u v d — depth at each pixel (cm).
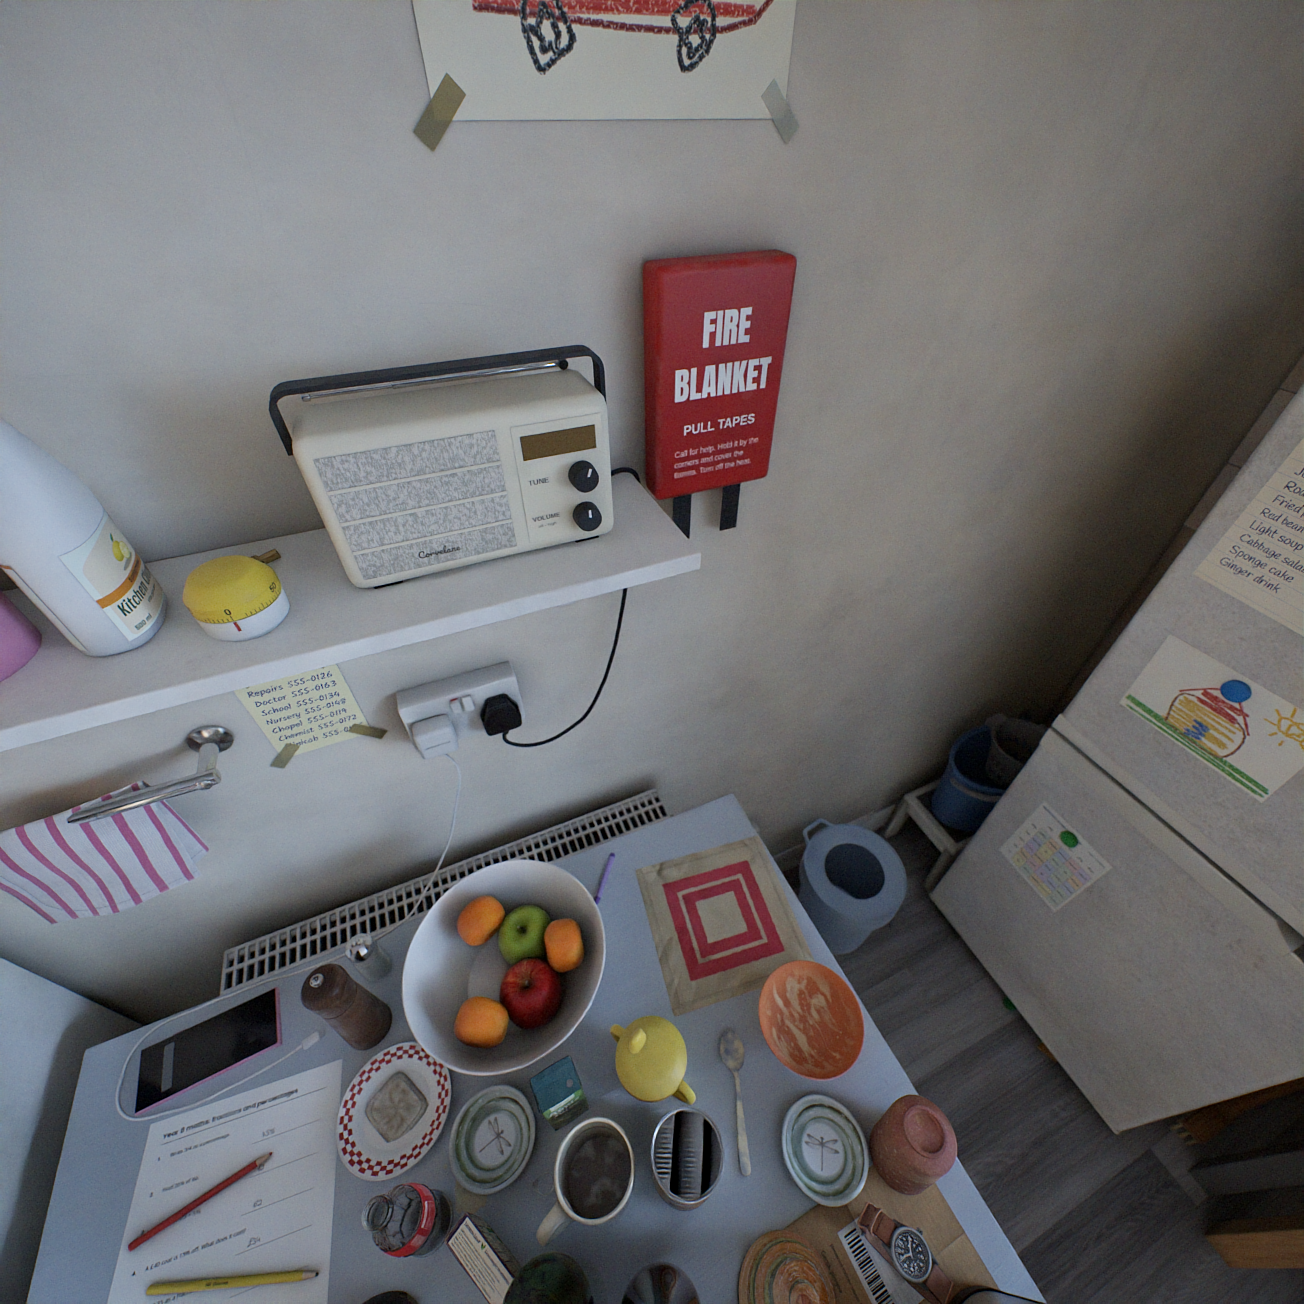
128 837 62.2
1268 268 90.3
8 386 42.1
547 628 77.0
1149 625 88.4
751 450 67.3
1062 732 106.8
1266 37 65.3
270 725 68.9
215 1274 59.9
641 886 89.5
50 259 39.1
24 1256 64.8
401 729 77.8
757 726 114.6
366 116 40.9
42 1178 69.4
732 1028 75.9
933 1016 142.1
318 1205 63.6
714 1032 75.6
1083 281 76.9
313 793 78.6
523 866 82.2
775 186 54.4
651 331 55.5
